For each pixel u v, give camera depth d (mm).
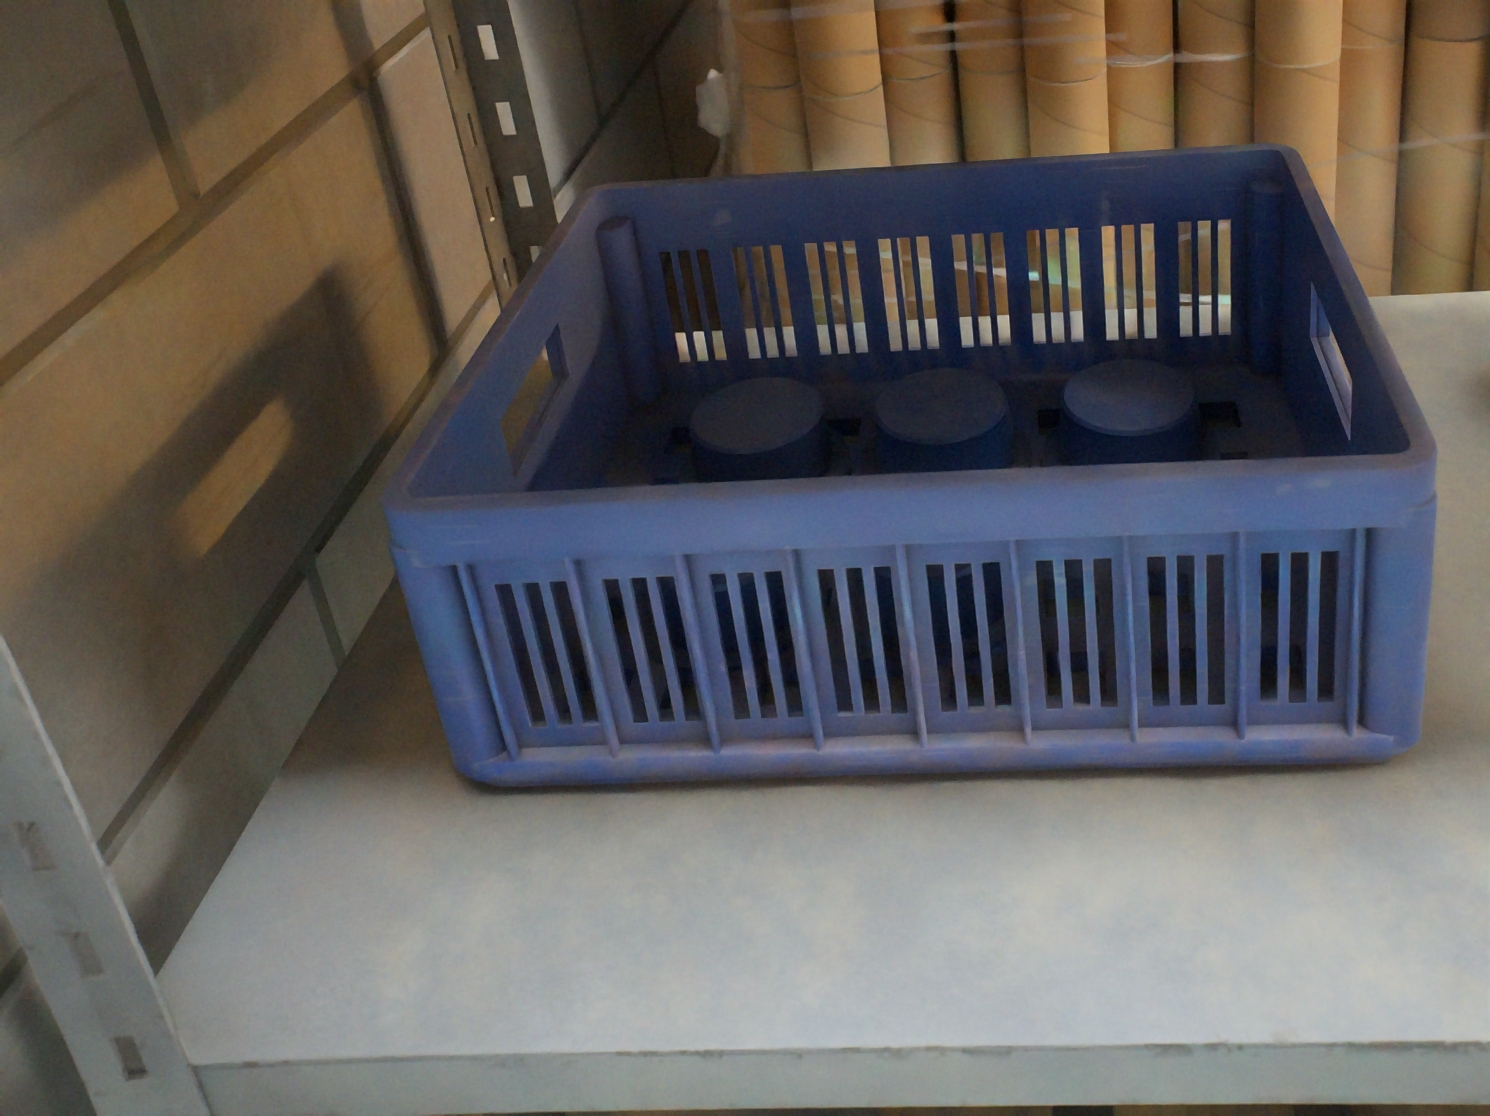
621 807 596
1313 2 1043
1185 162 779
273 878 580
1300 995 496
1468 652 633
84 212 609
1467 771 575
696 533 539
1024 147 1143
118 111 635
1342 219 1154
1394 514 520
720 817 587
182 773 652
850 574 692
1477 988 493
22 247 571
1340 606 548
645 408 850
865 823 578
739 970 524
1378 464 515
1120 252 805
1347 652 557
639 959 532
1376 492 516
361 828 599
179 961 550
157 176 659
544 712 590
